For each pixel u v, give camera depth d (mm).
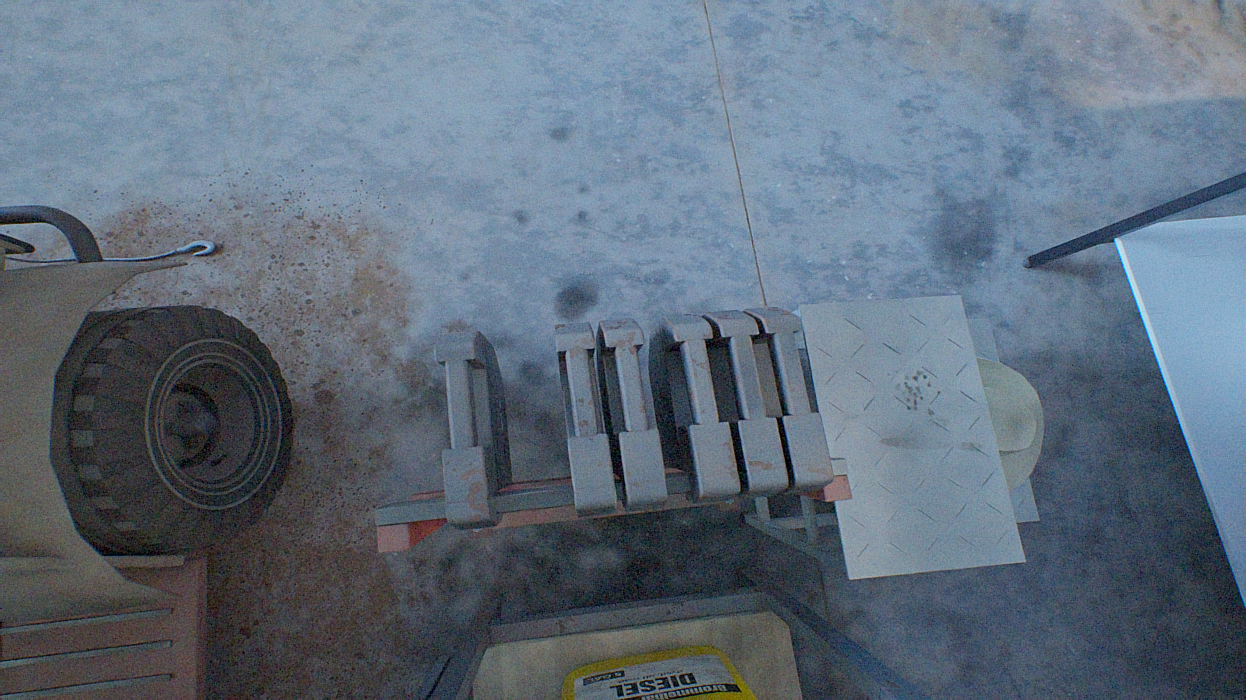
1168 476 1357
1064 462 1348
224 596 1173
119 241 1316
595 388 744
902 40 1575
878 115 1519
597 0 1539
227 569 1184
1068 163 1525
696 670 915
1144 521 1330
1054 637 1262
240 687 1140
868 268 1422
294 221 1353
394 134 1418
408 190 1388
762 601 1068
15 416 647
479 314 1334
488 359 765
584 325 714
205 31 1445
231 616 1166
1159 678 1257
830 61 1545
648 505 654
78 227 919
